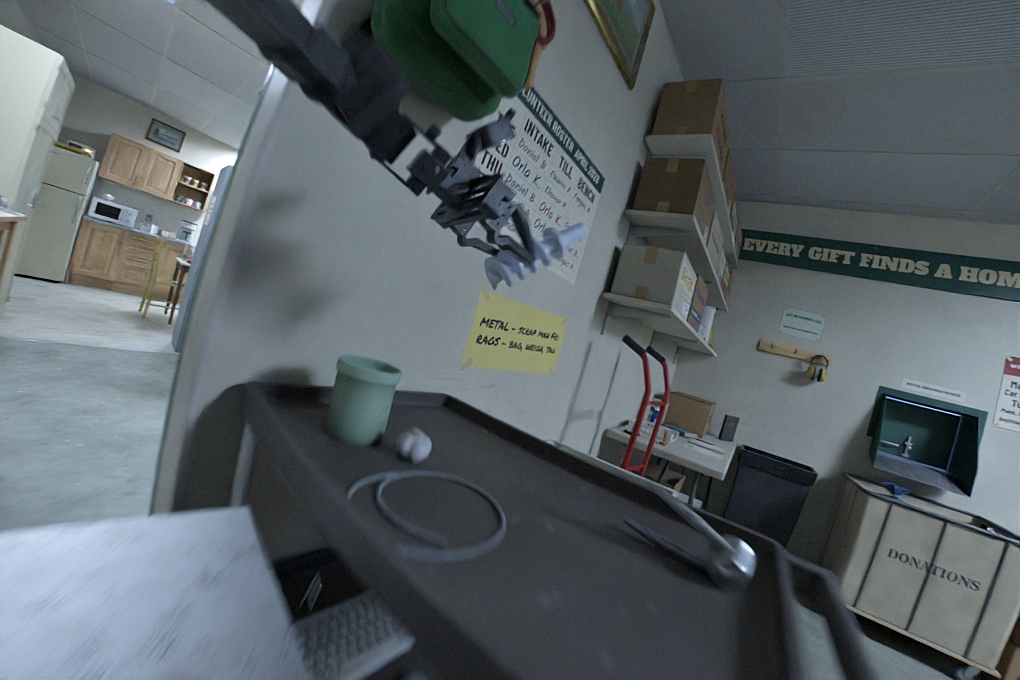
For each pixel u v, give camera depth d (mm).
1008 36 990
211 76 2911
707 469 1542
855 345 2218
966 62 1124
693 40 1495
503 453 643
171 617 216
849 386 2199
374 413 489
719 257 1998
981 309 1860
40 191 3149
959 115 1339
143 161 4029
